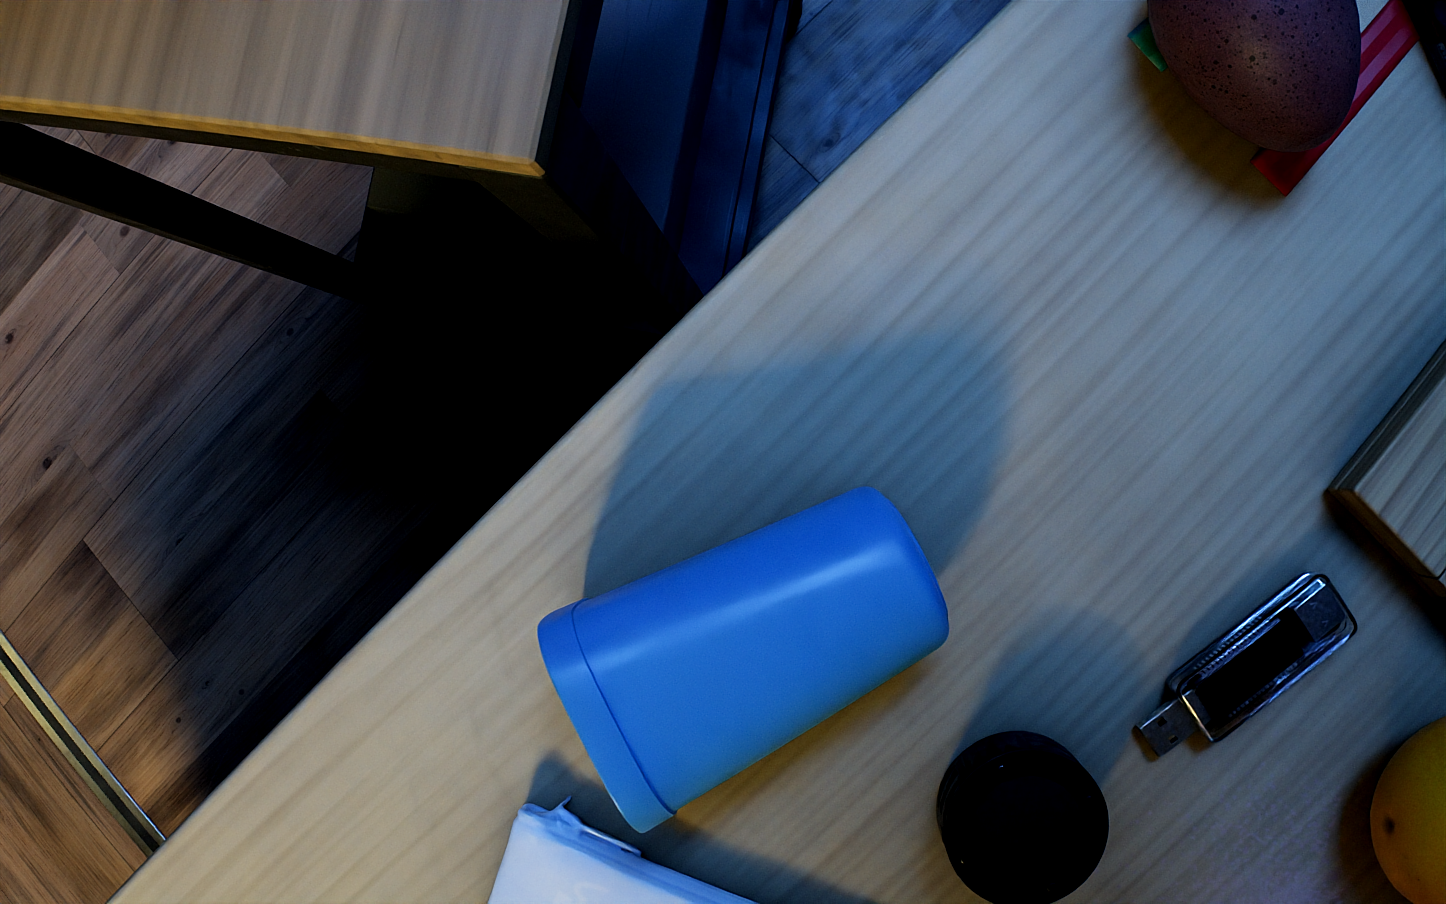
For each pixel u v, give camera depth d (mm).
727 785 321
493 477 1125
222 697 1147
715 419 324
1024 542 315
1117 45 316
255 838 333
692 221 963
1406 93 308
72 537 1168
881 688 318
